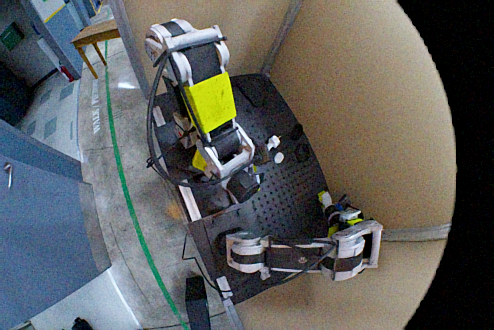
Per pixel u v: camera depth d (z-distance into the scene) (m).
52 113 1.655
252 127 0.542
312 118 0.467
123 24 0.231
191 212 0.442
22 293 0.237
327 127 0.409
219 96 0.201
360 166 0.302
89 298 1.088
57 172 1.024
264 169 0.504
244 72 0.595
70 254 0.758
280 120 0.553
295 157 0.515
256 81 0.602
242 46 0.437
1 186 0.362
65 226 0.827
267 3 0.243
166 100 0.569
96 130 1.554
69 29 1.282
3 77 0.885
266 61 0.529
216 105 0.208
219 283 0.388
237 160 0.265
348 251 0.117
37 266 0.436
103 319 1.019
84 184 1.252
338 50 0.213
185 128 0.309
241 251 0.266
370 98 0.190
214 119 0.221
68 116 1.622
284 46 0.410
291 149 0.523
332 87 0.314
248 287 0.406
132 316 1.064
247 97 0.564
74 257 0.784
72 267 0.714
